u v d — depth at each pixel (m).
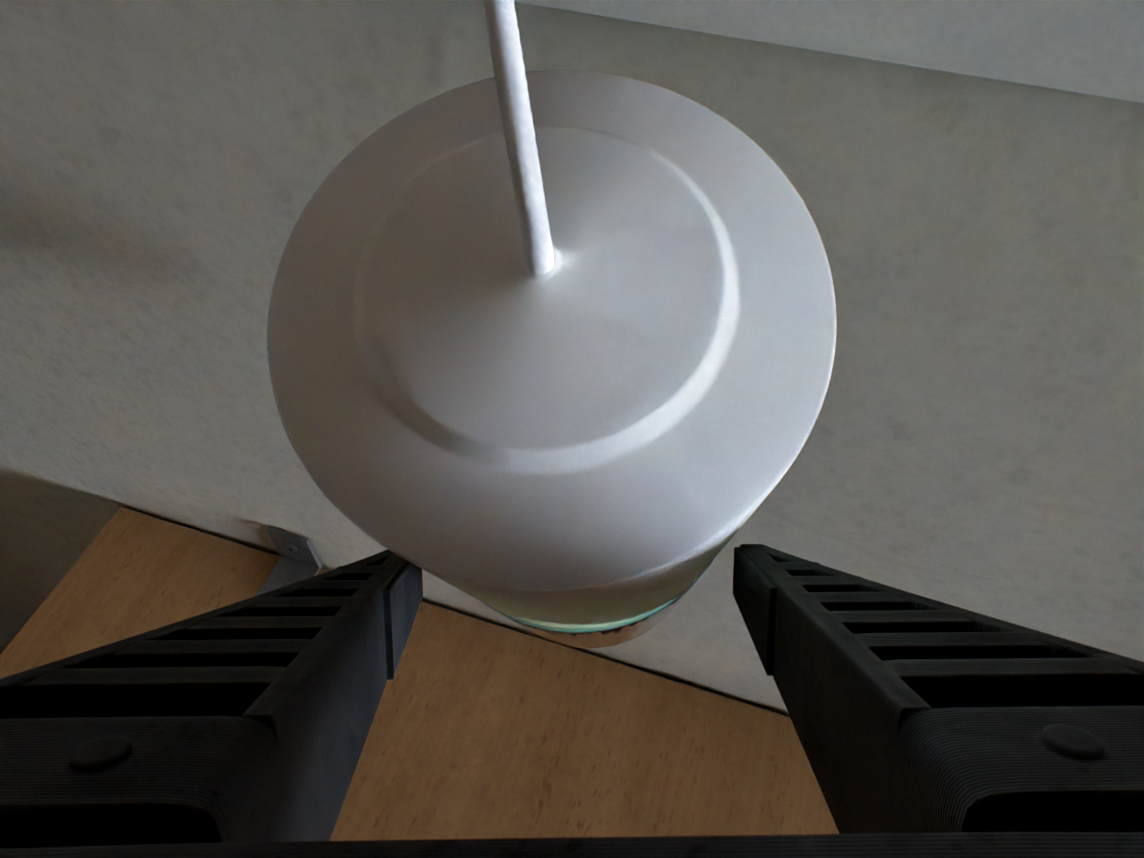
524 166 0.066
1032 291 0.181
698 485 0.071
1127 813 0.061
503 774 0.375
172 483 0.423
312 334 0.077
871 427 0.230
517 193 0.067
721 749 0.384
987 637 0.091
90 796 0.060
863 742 0.081
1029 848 0.050
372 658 0.106
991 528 0.247
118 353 0.335
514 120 0.065
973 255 0.179
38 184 0.266
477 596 0.092
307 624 0.097
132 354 0.332
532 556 0.071
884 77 0.156
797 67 0.160
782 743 0.386
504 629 0.421
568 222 0.074
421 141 0.083
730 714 0.394
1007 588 0.267
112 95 0.225
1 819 0.059
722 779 0.375
